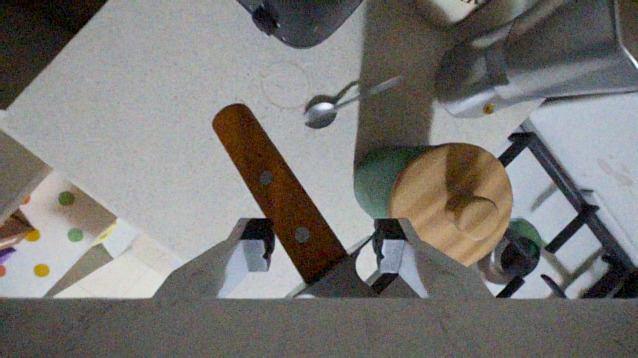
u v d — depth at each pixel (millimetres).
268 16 214
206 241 281
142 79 248
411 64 280
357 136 285
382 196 189
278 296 302
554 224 397
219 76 257
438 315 50
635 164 277
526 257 369
